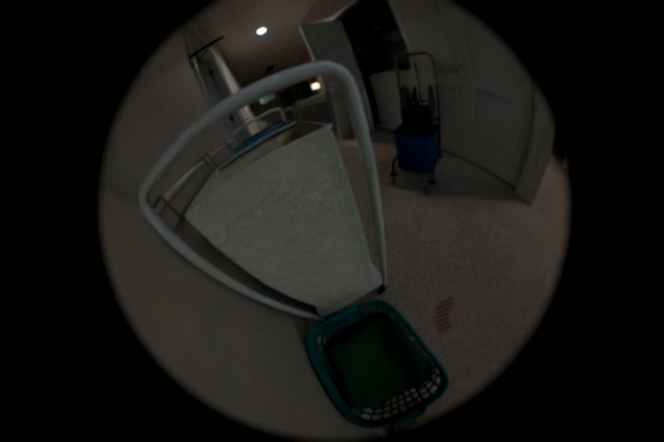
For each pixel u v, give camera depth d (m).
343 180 0.231
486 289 0.390
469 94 0.643
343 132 2.177
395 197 1.049
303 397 0.143
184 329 0.089
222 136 0.667
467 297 0.424
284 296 0.512
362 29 1.347
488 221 0.617
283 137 0.359
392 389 0.209
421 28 0.482
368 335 0.407
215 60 0.825
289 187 0.201
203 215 0.158
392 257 0.741
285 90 5.430
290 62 3.969
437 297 0.500
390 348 0.332
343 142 2.182
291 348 0.300
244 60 2.140
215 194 0.156
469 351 0.226
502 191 0.683
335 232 0.285
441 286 0.528
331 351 0.388
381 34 1.387
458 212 0.765
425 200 0.934
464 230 0.667
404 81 1.323
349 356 0.353
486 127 0.678
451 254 0.614
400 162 1.037
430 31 0.452
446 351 0.292
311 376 0.243
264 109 5.549
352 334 0.467
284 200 0.207
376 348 0.361
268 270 0.266
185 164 0.283
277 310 0.399
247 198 0.180
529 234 0.366
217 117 0.096
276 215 0.214
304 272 0.313
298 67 0.103
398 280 0.640
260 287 0.402
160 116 0.161
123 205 0.059
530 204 0.454
